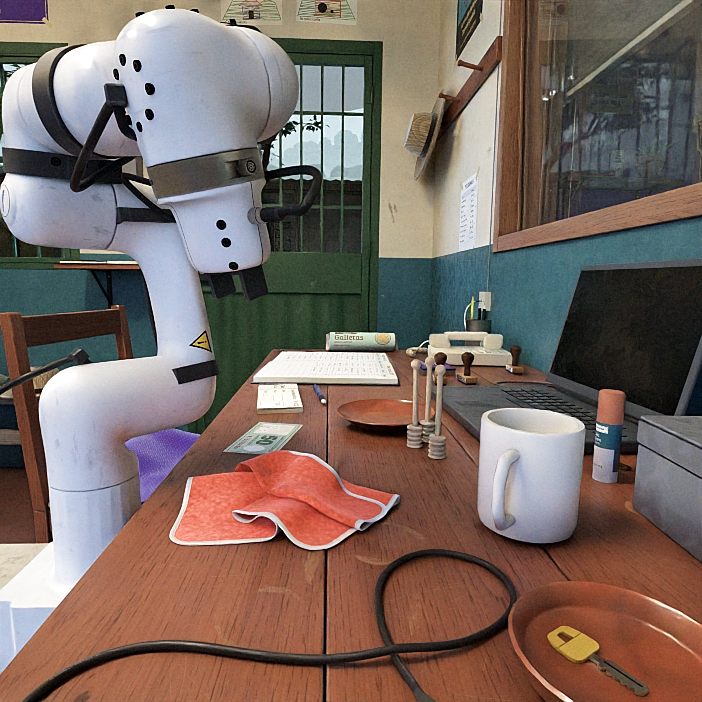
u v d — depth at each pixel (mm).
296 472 479
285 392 869
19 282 2360
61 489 441
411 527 411
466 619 298
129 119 311
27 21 2202
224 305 2439
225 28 308
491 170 1550
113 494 455
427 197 2399
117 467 456
